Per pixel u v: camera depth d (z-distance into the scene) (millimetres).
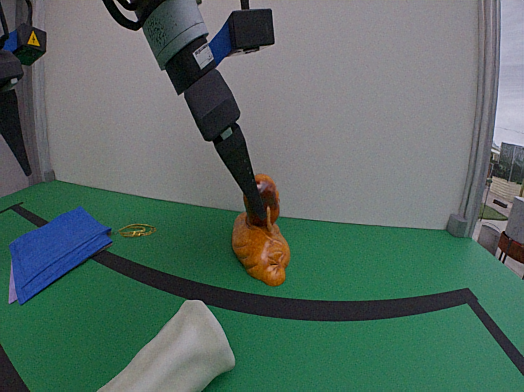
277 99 347
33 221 239
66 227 236
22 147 146
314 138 356
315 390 121
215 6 314
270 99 349
